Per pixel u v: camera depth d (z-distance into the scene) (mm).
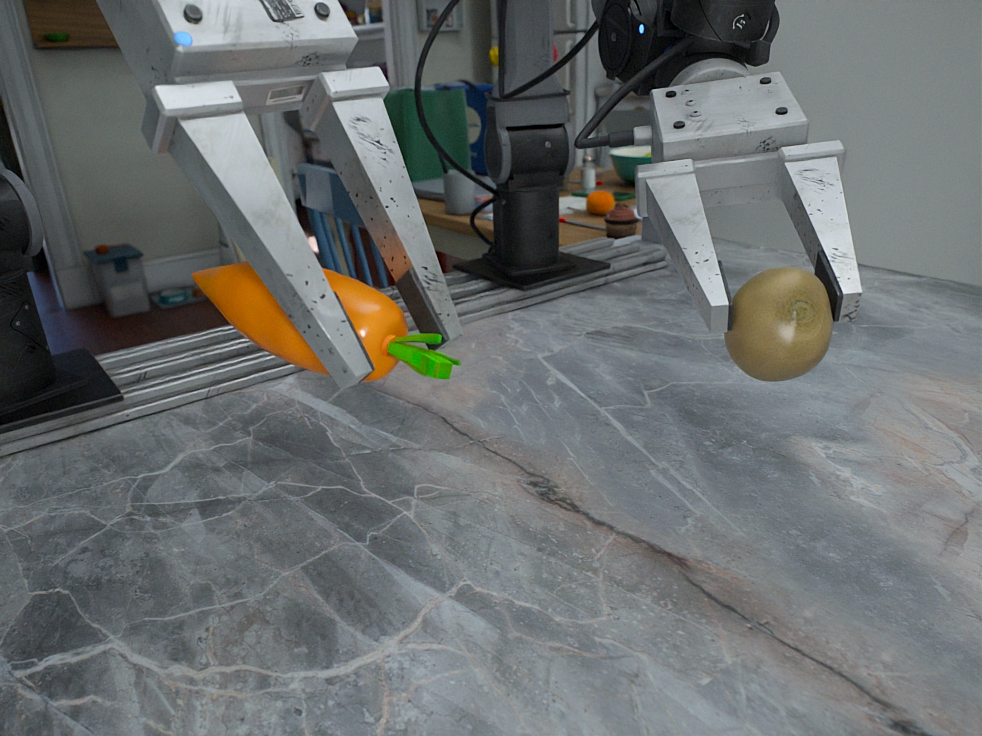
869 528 386
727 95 399
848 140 833
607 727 277
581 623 328
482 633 325
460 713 285
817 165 352
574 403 539
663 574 358
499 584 355
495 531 395
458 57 4569
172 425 528
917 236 802
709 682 295
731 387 555
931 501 407
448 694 294
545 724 279
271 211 255
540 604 341
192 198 3838
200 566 376
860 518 395
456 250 1711
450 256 4348
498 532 394
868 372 572
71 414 502
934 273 799
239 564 376
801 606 334
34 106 3287
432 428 510
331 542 391
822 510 403
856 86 810
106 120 3492
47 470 473
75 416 513
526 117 732
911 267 816
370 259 4347
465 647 317
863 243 851
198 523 412
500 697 292
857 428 488
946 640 312
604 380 575
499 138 729
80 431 518
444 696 293
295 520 411
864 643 312
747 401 532
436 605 343
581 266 795
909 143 783
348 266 1379
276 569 371
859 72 804
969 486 420
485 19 4609
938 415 502
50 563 382
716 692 290
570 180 2007
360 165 284
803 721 276
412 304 286
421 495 431
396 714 286
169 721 286
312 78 287
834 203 328
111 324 3375
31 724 287
